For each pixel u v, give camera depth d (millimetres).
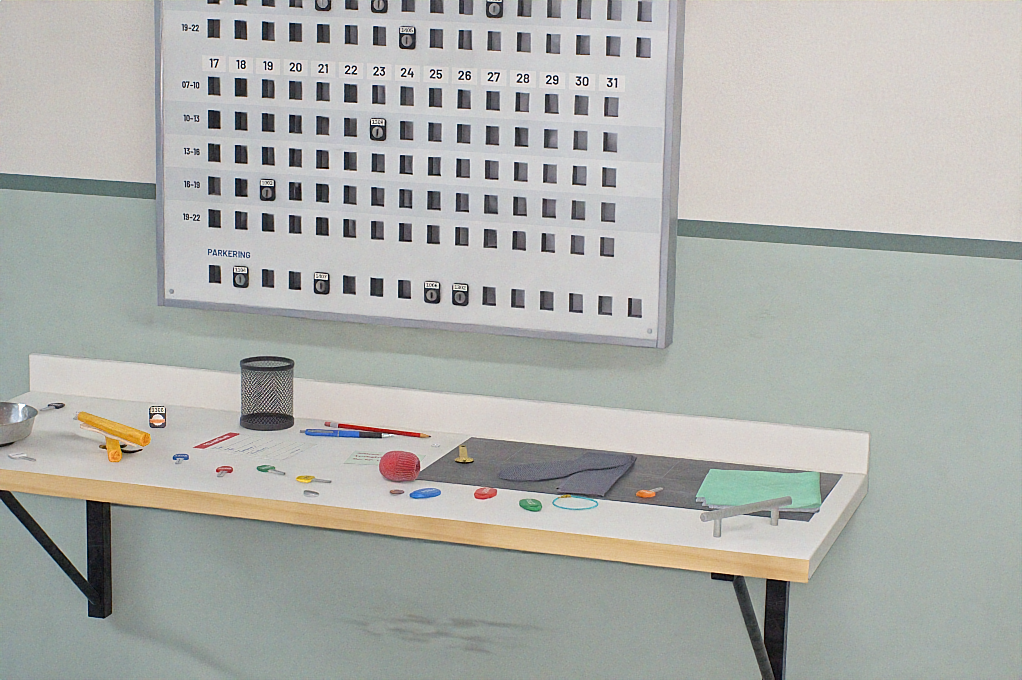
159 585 3586
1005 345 3095
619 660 3361
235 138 3352
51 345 3567
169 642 3599
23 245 3550
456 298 3284
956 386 3127
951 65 3049
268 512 2985
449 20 3214
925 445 3156
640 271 3193
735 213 3180
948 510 3162
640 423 3265
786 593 3232
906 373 3145
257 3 3301
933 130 3072
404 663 3474
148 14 3409
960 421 3134
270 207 3355
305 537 3488
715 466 3196
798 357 3190
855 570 3221
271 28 3346
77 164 3494
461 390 3361
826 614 3246
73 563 3628
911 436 3159
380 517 2935
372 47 3258
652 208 3170
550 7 3180
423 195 3275
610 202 3188
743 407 3228
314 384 3418
